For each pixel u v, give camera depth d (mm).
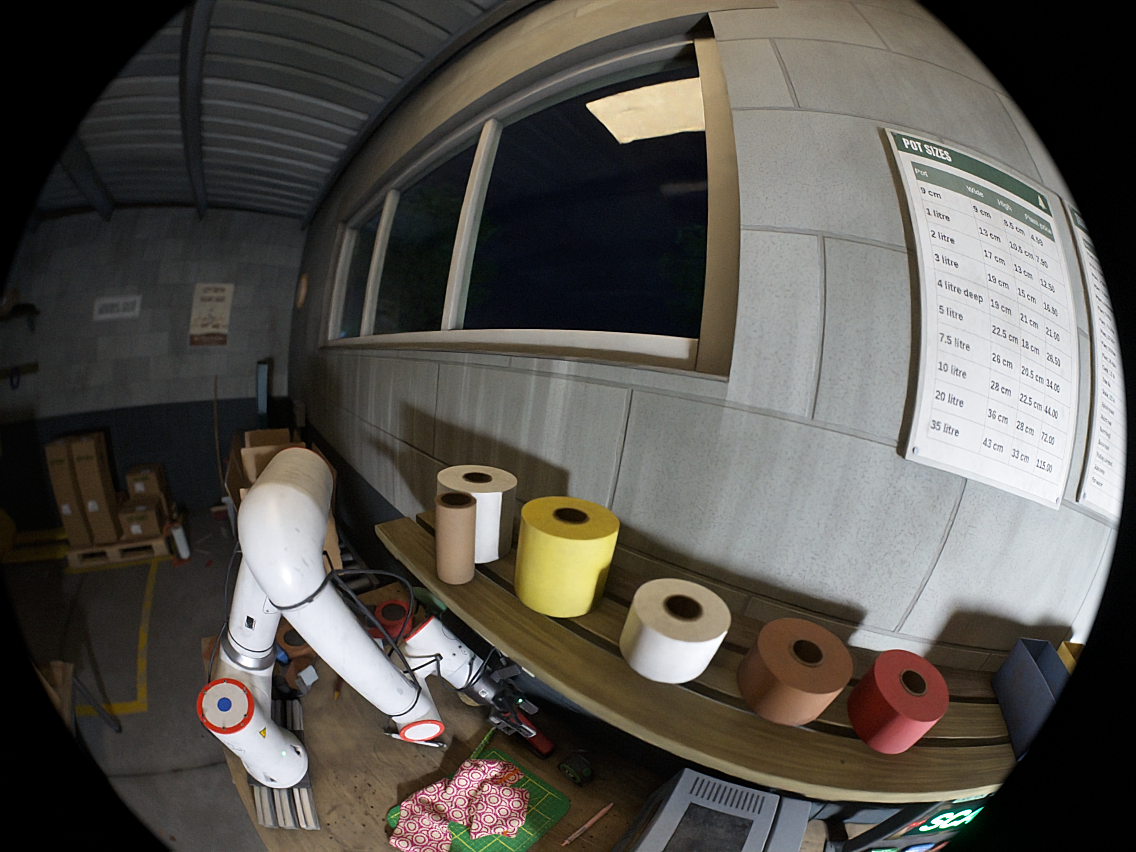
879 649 202
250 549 215
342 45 429
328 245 1458
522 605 332
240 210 1584
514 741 478
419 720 342
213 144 640
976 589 117
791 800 174
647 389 396
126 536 865
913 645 168
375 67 657
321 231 1689
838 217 215
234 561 1538
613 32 299
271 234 1938
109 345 825
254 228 1768
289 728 313
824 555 268
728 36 187
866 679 147
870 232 194
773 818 155
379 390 894
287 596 225
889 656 150
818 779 87
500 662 496
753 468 322
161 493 1344
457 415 643
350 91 759
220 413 2012
